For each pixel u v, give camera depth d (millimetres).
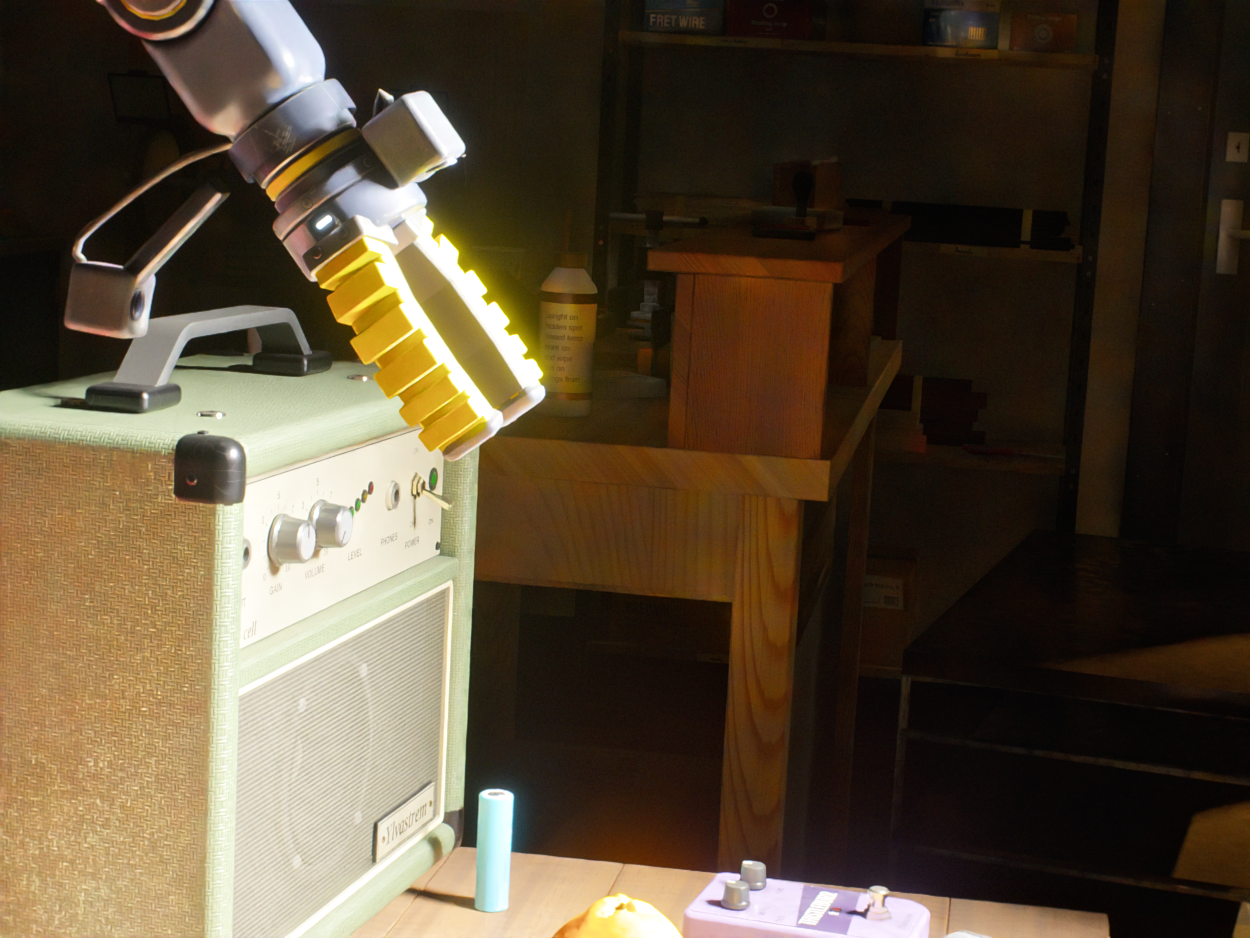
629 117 4961
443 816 1324
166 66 795
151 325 1103
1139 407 4901
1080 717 4237
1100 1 4779
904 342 4982
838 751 3578
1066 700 4360
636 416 2484
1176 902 3739
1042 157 4884
